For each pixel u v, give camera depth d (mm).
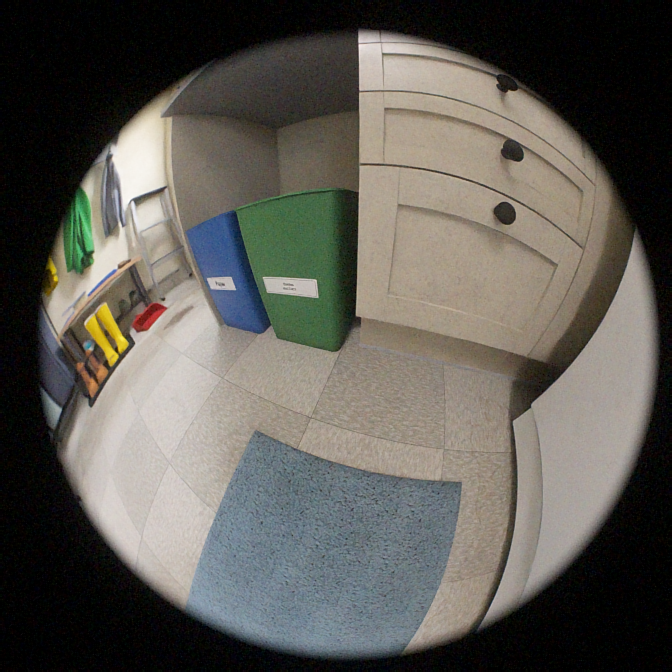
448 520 182
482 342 304
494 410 343
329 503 229
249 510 198
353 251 392
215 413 345
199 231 305
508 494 182
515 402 347
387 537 177
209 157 232
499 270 208
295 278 352
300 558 142
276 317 463
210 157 235
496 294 237
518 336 257
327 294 361
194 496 185
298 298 391
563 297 155
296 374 444
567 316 167
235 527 163
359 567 133
